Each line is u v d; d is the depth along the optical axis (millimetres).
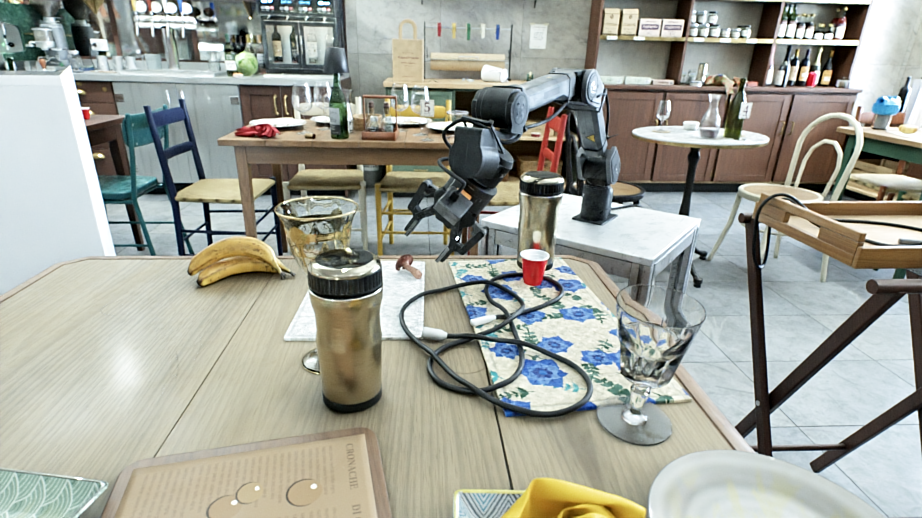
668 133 2843
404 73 4084
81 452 543
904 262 957
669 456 557
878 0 4671
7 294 870
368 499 480
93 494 472
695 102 4479
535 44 4608
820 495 492
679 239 1202
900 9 4712
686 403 642
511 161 837
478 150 762
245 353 721
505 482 518
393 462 539
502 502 472
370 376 602
